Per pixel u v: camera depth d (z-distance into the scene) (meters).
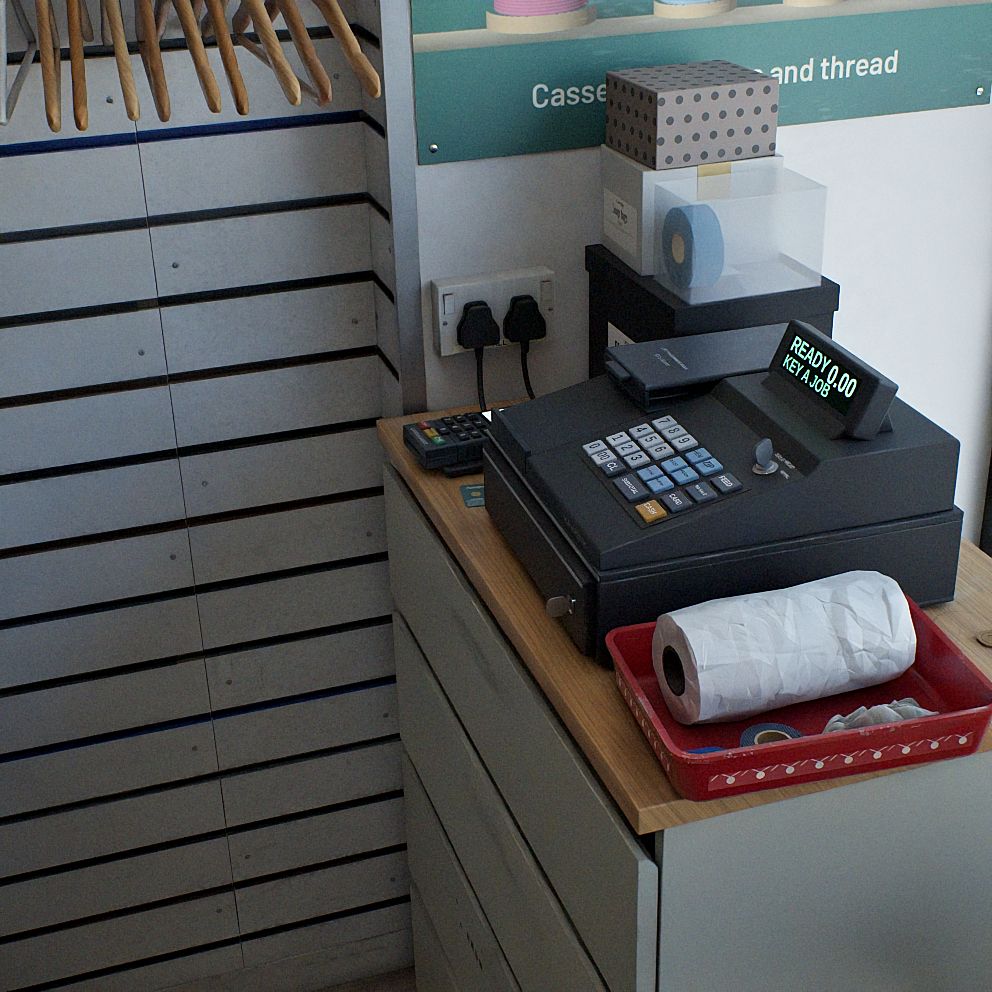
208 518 2.027
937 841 1.311
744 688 1.227
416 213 1.798
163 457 1.961
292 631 2.121
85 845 2.158
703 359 1.549
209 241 1.860
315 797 2.248
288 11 1.457
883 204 1.996
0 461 1.890
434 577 1.726
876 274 2.037
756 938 1.290
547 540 1.407
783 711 1.290
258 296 1.908
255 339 1.930
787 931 1.298
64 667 2.033
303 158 1.855
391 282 1.855
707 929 1.267
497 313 1.844
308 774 2.228
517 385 1.935
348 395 2.002
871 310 2.058
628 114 1.721
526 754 1.478
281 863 2.278
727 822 1.224
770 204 1.747
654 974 1.272
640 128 1.699
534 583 1.503
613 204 1.789
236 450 1.984
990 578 1.489
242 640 2.102
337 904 2.343
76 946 2.223
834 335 2.055
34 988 2.248
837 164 1.950
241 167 1.835
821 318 1.708
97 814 2.143
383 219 1.841
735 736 1.260
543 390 1.950
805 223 1.970
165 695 2.099
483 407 1.857
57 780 2.100
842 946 1.328
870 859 1.294
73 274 1.825
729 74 1.721
